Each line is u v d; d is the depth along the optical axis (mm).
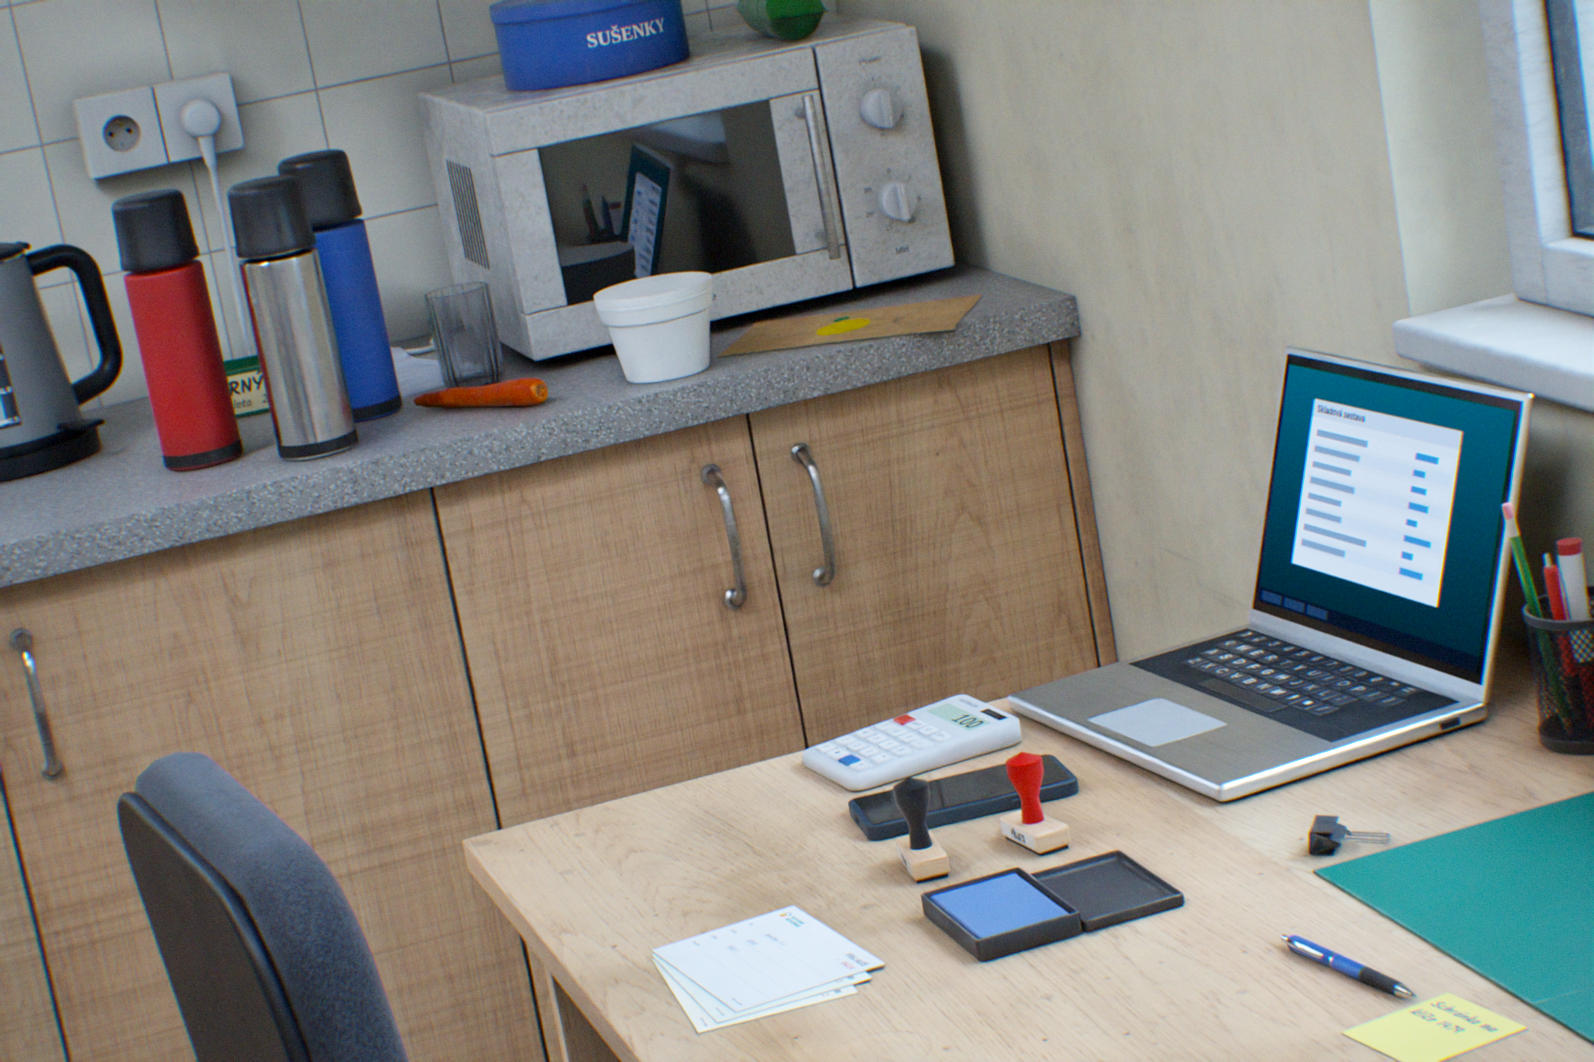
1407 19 2701
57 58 3711
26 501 3351
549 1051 3472
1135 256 3274
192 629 3285
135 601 3264
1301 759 2454
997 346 3434
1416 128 2721
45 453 3474
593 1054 2682
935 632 3514
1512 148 2685
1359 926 2175
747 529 3433
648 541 3405
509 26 3591
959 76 3622
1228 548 3225
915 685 3518
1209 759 2486
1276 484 2773
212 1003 2177
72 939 3306
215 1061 2263
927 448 3474
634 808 2657
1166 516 3356
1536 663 2419
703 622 3437
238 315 3723
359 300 3422
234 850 2034
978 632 3528
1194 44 3026
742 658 3457
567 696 3409
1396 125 2715
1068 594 3550
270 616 3306
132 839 2240
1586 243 2653
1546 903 2152
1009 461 3503
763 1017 2198
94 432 3539
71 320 3766
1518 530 2413
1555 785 2359
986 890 2311
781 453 3429
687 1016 2222
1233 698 2610
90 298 3560
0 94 3700
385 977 3406
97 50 3722
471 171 3607
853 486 3458
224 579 3286
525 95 3564
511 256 3515
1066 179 3398
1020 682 3552
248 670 3309
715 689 3454
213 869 2035
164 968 3338
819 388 3386
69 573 3241
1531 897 2166
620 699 3426
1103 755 2587
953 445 3482
